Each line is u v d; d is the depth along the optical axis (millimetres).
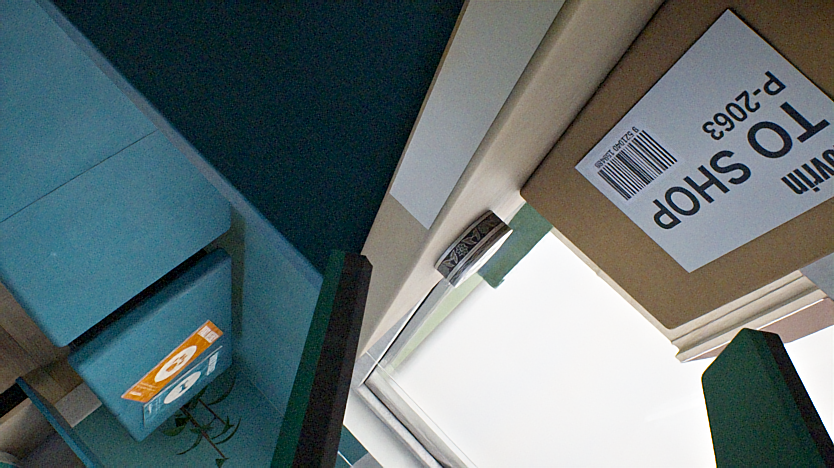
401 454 2071
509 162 211
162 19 375
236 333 2380
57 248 910
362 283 123
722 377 138
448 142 168
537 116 182
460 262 265
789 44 181
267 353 2225
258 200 337
